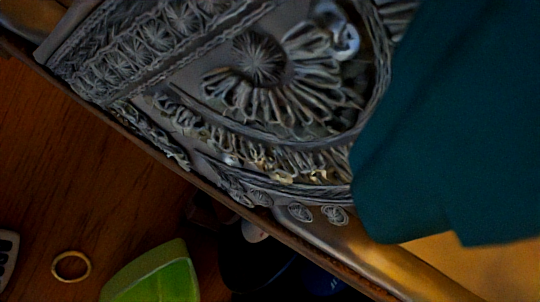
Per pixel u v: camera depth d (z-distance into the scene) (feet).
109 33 0.239
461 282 0.352
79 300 1.553
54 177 1.382
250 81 0.223
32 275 1.476
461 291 0.350
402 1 0.182
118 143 1.396
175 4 0.205
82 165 1.391
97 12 0.228
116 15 0.226
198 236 1.590
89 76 0.279
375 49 0.194
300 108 0.224
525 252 0.375
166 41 0.222
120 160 1.416
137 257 1.551
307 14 0.190
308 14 0.190
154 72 0.247
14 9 0.299
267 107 0.222
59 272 1.497
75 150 1.370
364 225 0.173
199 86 0.233
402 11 0.185
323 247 0.331
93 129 1.361
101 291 1.537
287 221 0.326
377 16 0.184
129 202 1.474
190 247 1.597
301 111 0.225
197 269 1.638
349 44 0.189
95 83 0.282
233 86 0.222
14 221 1.398
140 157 1.430
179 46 0.222
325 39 0.190
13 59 1.244
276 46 0.203
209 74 0.223
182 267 1.591
